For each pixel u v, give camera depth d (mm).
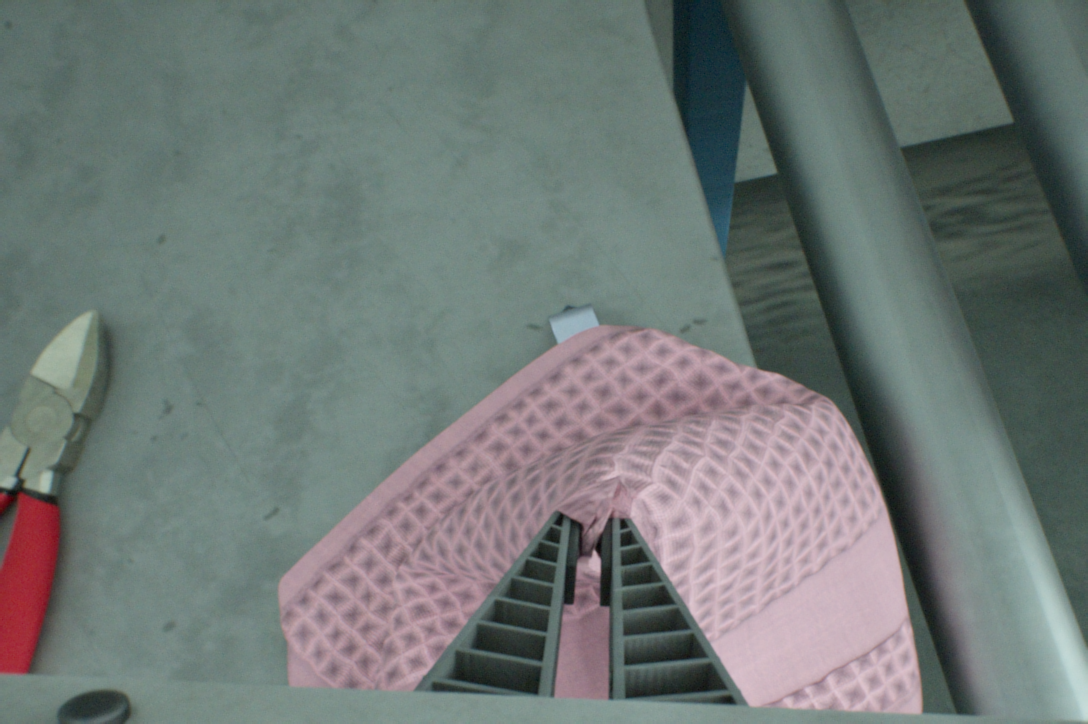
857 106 373
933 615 341
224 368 364
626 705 94
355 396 357
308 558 337
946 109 993
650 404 332
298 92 392
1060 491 945
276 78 395
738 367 333
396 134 384
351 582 336
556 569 174
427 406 354
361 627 331
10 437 351
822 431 296
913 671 327
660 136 375
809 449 284
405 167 380
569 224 368
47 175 391
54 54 406
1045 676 315
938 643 342
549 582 178
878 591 318
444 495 342
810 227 377
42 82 403
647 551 185
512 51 390
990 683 322
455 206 374
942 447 337
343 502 347
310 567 336
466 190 375
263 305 369
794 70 382
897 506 351
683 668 141
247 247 376
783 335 1006
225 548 346
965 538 330
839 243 365
